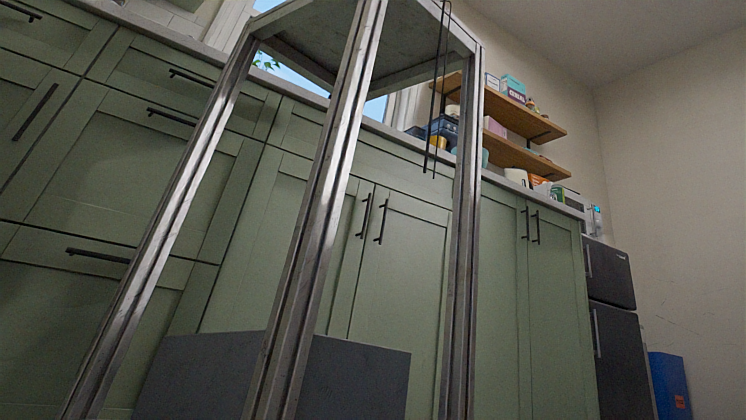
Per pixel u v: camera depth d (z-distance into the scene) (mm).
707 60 3536
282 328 536
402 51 1214
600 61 3882
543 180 2656
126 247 994
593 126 3908
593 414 1682
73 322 896
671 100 3586
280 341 527
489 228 1750
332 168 662
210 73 1282
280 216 1247
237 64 1066
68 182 982
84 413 677
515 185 1913
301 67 1221
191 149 927
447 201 1658
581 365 1760
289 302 553
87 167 1015
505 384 1494
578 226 2125
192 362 674
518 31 3634
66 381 856
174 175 903
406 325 1353
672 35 3588
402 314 1360
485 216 1763
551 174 2883
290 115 1390
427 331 1390
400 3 1074
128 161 1070
